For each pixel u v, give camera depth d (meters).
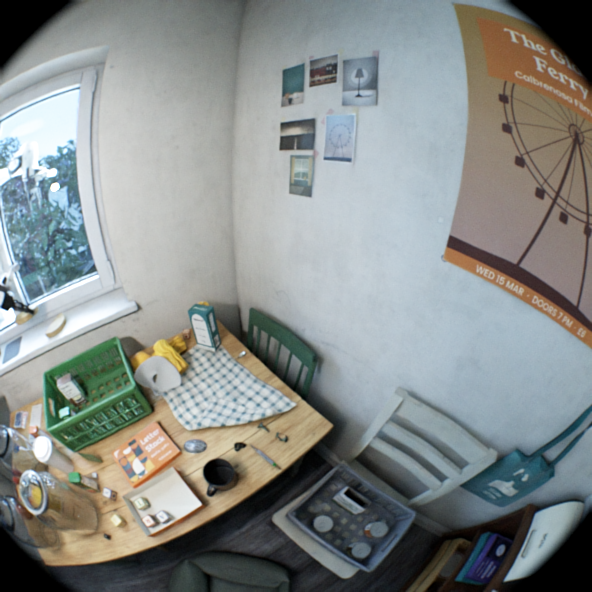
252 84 0.616
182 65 0.491
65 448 0.427
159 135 0.614
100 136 0.461
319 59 0.410
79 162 0.524
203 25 0.400
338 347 0.801
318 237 0.695
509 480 0.320
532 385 0.312
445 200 0.389
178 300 1.002
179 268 0.940
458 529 0.523
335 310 0.751
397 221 0.494
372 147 0.458
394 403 0.591
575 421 0.170
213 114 0.703
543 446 0.247
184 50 0.448
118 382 0.735
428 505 0.666
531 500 0.232
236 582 0.454
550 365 0.269
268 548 0.697
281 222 0.792
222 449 0.607
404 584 0.379
